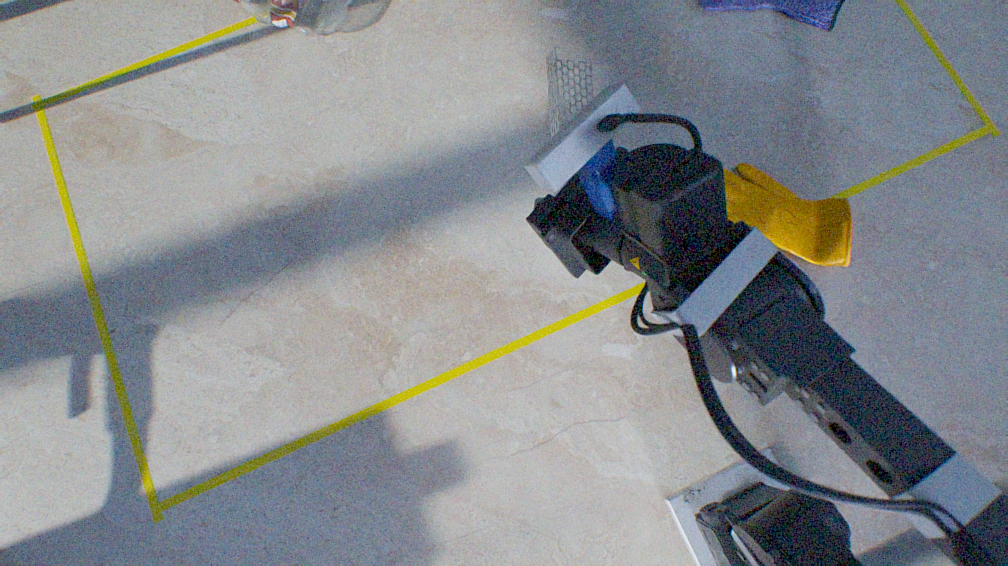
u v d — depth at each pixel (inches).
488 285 30.38
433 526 27.75
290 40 33.66
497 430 28.74
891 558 53.66
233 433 28.74
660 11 34.02
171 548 27.56
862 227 31.03
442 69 33.20
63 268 30.65
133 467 28.39
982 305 30.06
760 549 20.57
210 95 32.88
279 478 28.26
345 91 32.91
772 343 13.43
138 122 32.52
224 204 31.42
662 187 14.40
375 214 31.27
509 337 29.77
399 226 31.11
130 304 30.20
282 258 30.73
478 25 33.84
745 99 32.73
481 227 31.08
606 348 29.63
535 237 30.95
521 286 30.36
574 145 15.79
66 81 33.12
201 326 29.94
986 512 11.19
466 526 27.75
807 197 31.41
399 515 27.87
